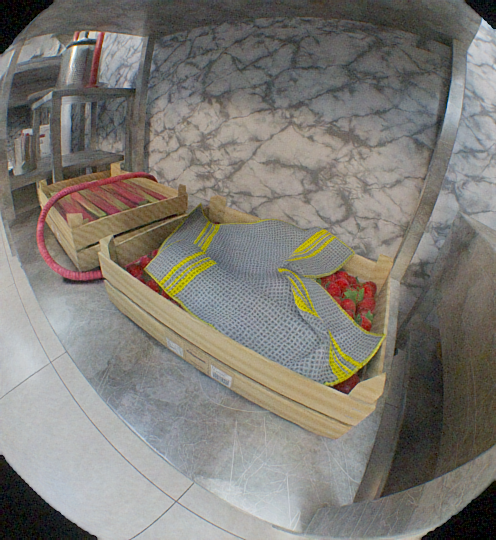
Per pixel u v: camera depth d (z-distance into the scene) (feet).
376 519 0.232
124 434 1.080
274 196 2.501
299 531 0.416
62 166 2.458
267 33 1.768
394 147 1.725
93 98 2.661
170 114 2.753
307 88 1.874
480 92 1.075
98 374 0.825
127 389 0.812
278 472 0.635
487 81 0.972
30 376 1.116
